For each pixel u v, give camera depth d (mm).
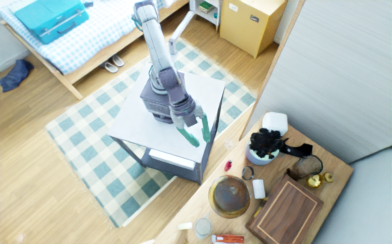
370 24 611
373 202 727
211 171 1839
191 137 625
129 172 1838
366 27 622
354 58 707
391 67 651
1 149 1953
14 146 1964
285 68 939
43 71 2363
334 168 984
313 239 904
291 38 815
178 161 1621
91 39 1847
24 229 1652
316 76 858
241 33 2270
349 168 983
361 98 790
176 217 899
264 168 988
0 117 2105
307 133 1149
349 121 902
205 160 1725
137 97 1259
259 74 2309
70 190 1781
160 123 1179
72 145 1956
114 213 1693
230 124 2039
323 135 1073
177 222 890
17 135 2014
